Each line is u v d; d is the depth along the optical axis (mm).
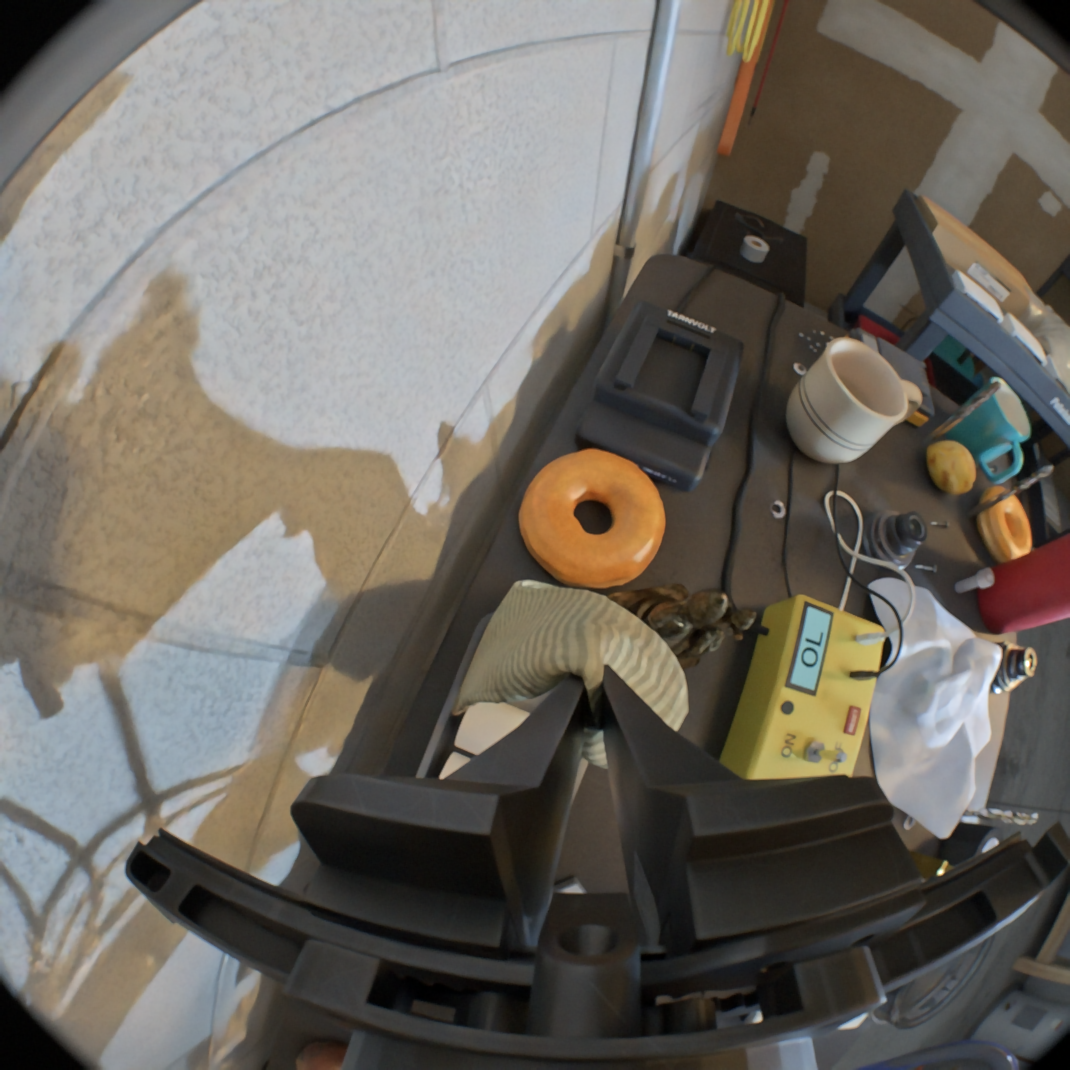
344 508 186
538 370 385
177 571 101
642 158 313
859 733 231
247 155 59
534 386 396
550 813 73
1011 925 579
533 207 216
